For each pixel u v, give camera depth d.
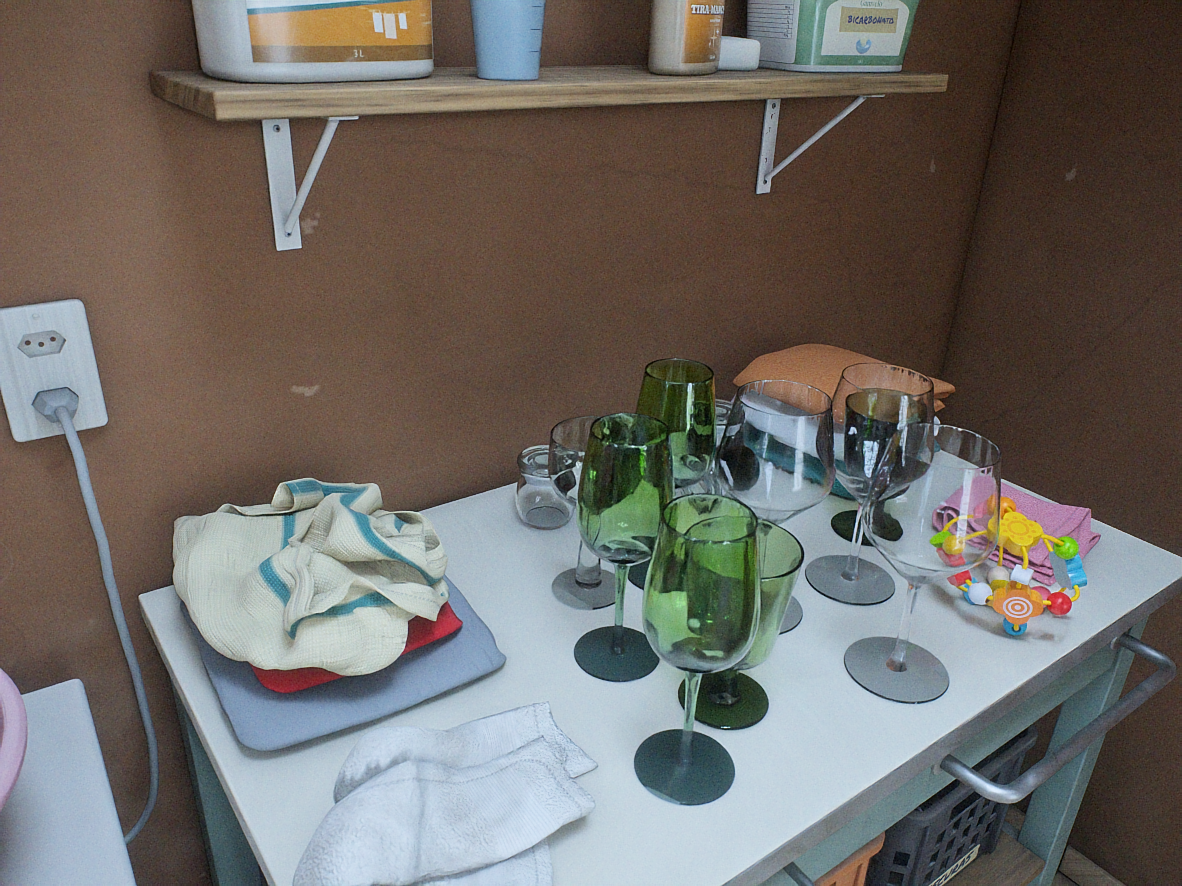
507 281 1.046
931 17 1.302
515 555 0.998
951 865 1.163
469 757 0.693
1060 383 1.495
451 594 0.901
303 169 0.865
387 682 0.789
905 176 1.401
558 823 0.645
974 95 1.427
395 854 0.578
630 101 0.832
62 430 0.816
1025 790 0.834
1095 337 1.433
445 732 0.676
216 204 0.831
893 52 1.054
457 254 0.996
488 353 1.068
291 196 0.862
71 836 0.694
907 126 1.360
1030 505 1.094
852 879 1.006
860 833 0.808
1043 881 1.241
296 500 0.883
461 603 0.887
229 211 0.840
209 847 1.020
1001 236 1.518
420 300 0.990
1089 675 1.044
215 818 0.998
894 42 1.048
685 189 1.152
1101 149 1.362
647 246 1.150
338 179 0.889
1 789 0.569
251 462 0.944
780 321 1.354
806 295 1.367
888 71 1.064
